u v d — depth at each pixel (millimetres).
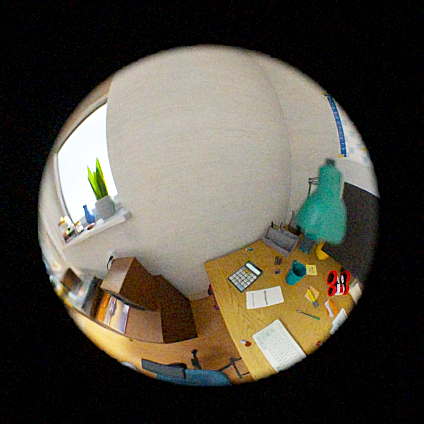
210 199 434
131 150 248
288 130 357
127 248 404
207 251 561
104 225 268
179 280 621
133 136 225
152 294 331
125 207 330
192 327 438
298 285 255
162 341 142
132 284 248
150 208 371
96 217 423
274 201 563
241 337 154
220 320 592
